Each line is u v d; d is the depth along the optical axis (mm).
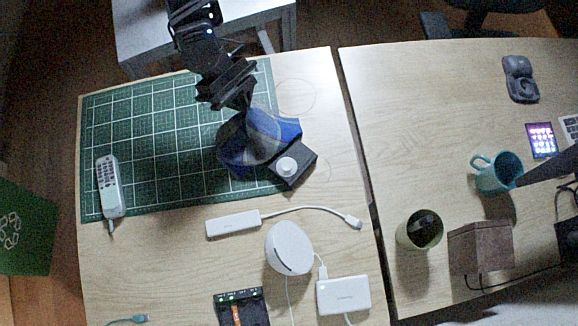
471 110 803
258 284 683
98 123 775
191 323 661
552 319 448
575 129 784
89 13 1779
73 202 1479
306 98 788
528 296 689
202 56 529
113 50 1696
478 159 770
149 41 864
